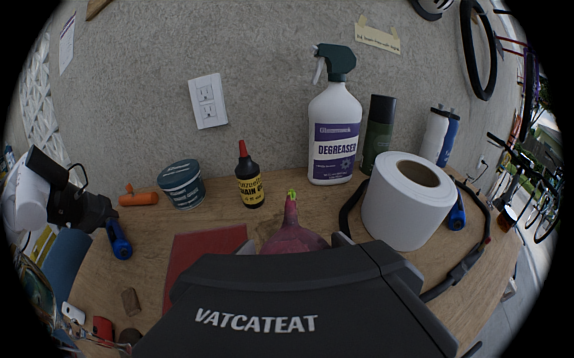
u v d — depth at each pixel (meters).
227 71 0.276
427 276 0.144
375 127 0.304
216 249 0.227
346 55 0.210
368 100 0.341
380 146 0.317
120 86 0.224
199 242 0.237
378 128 0.300
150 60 0.217
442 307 0.093
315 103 0.256
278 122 0.357
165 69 0.242
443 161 0.362
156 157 0.357
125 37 0.153
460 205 0.184
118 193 0.398
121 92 0.233
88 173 0.321
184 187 0.275
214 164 0.396
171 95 0.280
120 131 0.289
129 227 0.255
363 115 0.364
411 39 0.232
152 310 0.125
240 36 0.236
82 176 0.318
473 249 0.129
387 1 0.174
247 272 0.053
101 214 0.182
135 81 0.233
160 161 0.365
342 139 0.284
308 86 0.315
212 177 0.417
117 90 0.226
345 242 0.096
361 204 0.294
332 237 0.120
